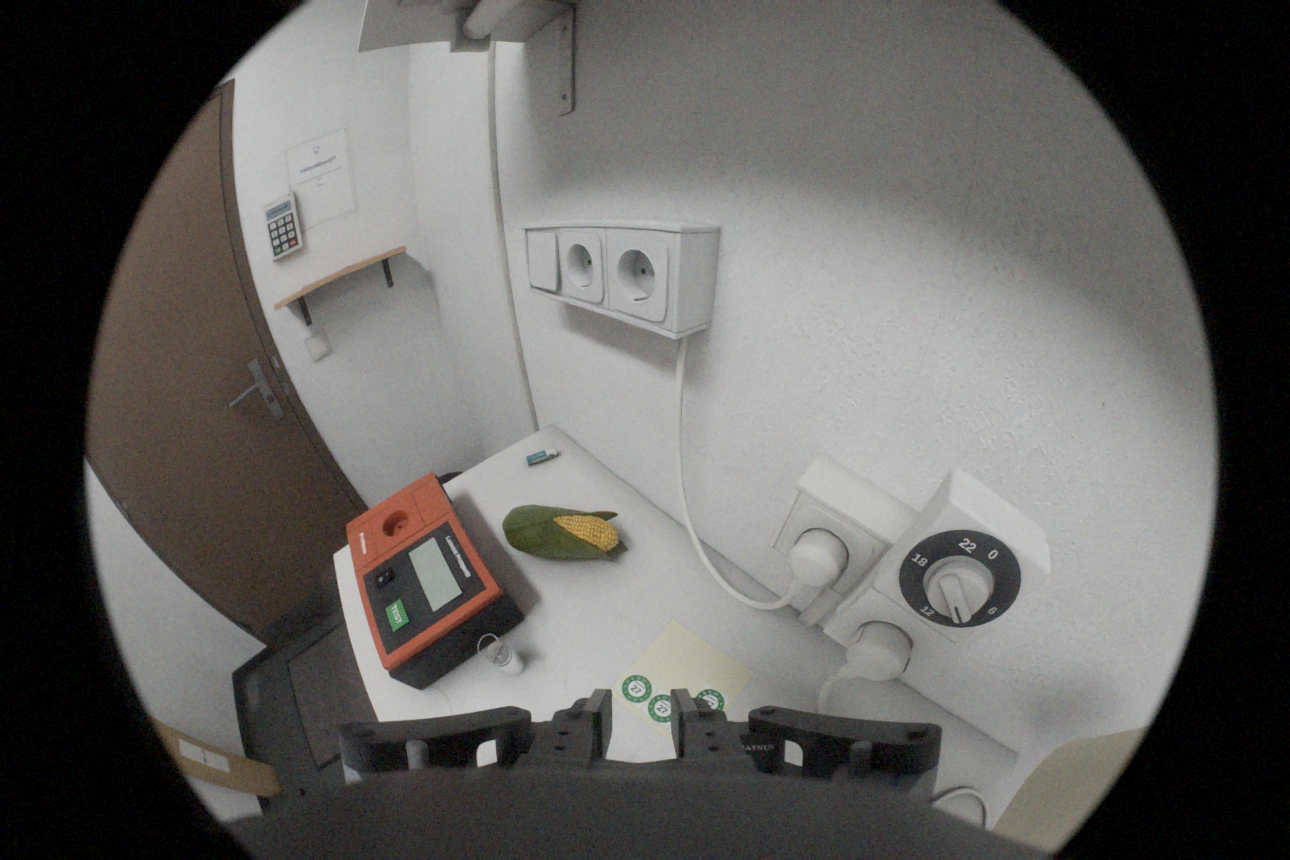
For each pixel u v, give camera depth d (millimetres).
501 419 865
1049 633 109
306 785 367
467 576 286
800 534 218
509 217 377
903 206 113
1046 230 57
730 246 204
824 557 192
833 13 53
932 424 159
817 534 206
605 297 261
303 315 587
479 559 303
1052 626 107
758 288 207
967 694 185
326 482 851
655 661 298
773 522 306
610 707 113
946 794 129
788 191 154
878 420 188
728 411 284
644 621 332
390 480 1083
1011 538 85
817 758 53
